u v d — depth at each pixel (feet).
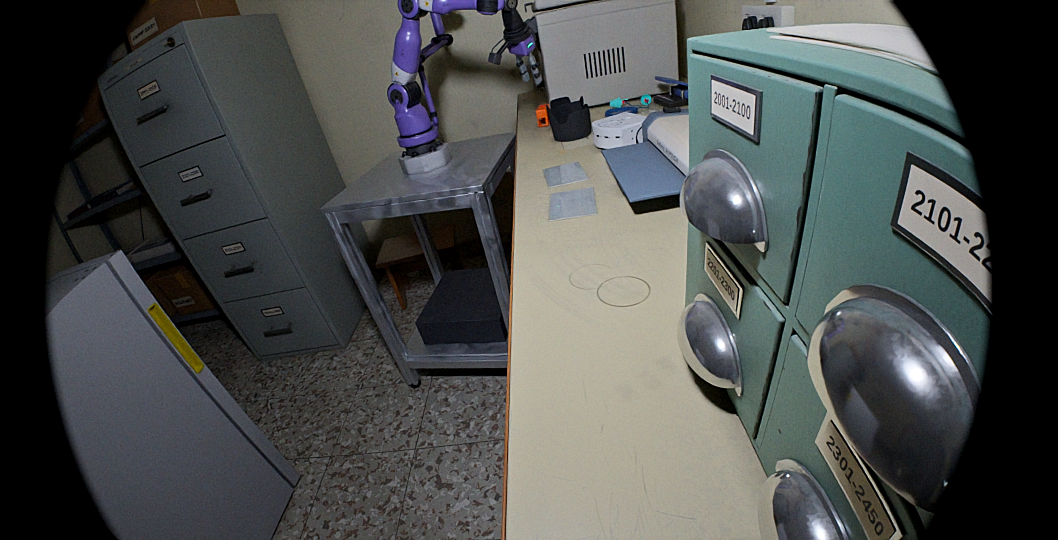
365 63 5.585
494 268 3.626
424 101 5.897
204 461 2.998
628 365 1.215
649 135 2.445
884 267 0.421
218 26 3.969
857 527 0.506
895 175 0.378
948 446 0.293
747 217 0.710
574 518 0.881
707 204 0.770
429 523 3.470
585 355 1.285
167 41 3.520
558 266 1.750
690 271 1.182
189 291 6.680
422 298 6.540
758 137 0.655
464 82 5.750
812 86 0.494
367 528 3.524
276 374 5.667
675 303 1.400
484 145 4.178
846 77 0.426
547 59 3.824
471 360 4.418
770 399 0.788
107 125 5.191
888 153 0.382
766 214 0.685
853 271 0.478
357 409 4.794
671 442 0.982
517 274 1.765
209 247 4.909
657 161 2.202
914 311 0.373
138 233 7.094
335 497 3.848
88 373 2.195
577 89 3.978
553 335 1.393
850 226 0.470
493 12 2.918
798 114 0.533
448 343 4.679
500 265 3.593
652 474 0.926
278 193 4.830
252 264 5.005
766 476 0.856
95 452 2.127
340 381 5.273
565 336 1.376
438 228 6.466
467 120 6.054
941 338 0.337
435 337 4.648
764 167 0.661
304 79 5.684
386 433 4.408
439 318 4.542
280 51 5.142
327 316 5.524
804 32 0.619
